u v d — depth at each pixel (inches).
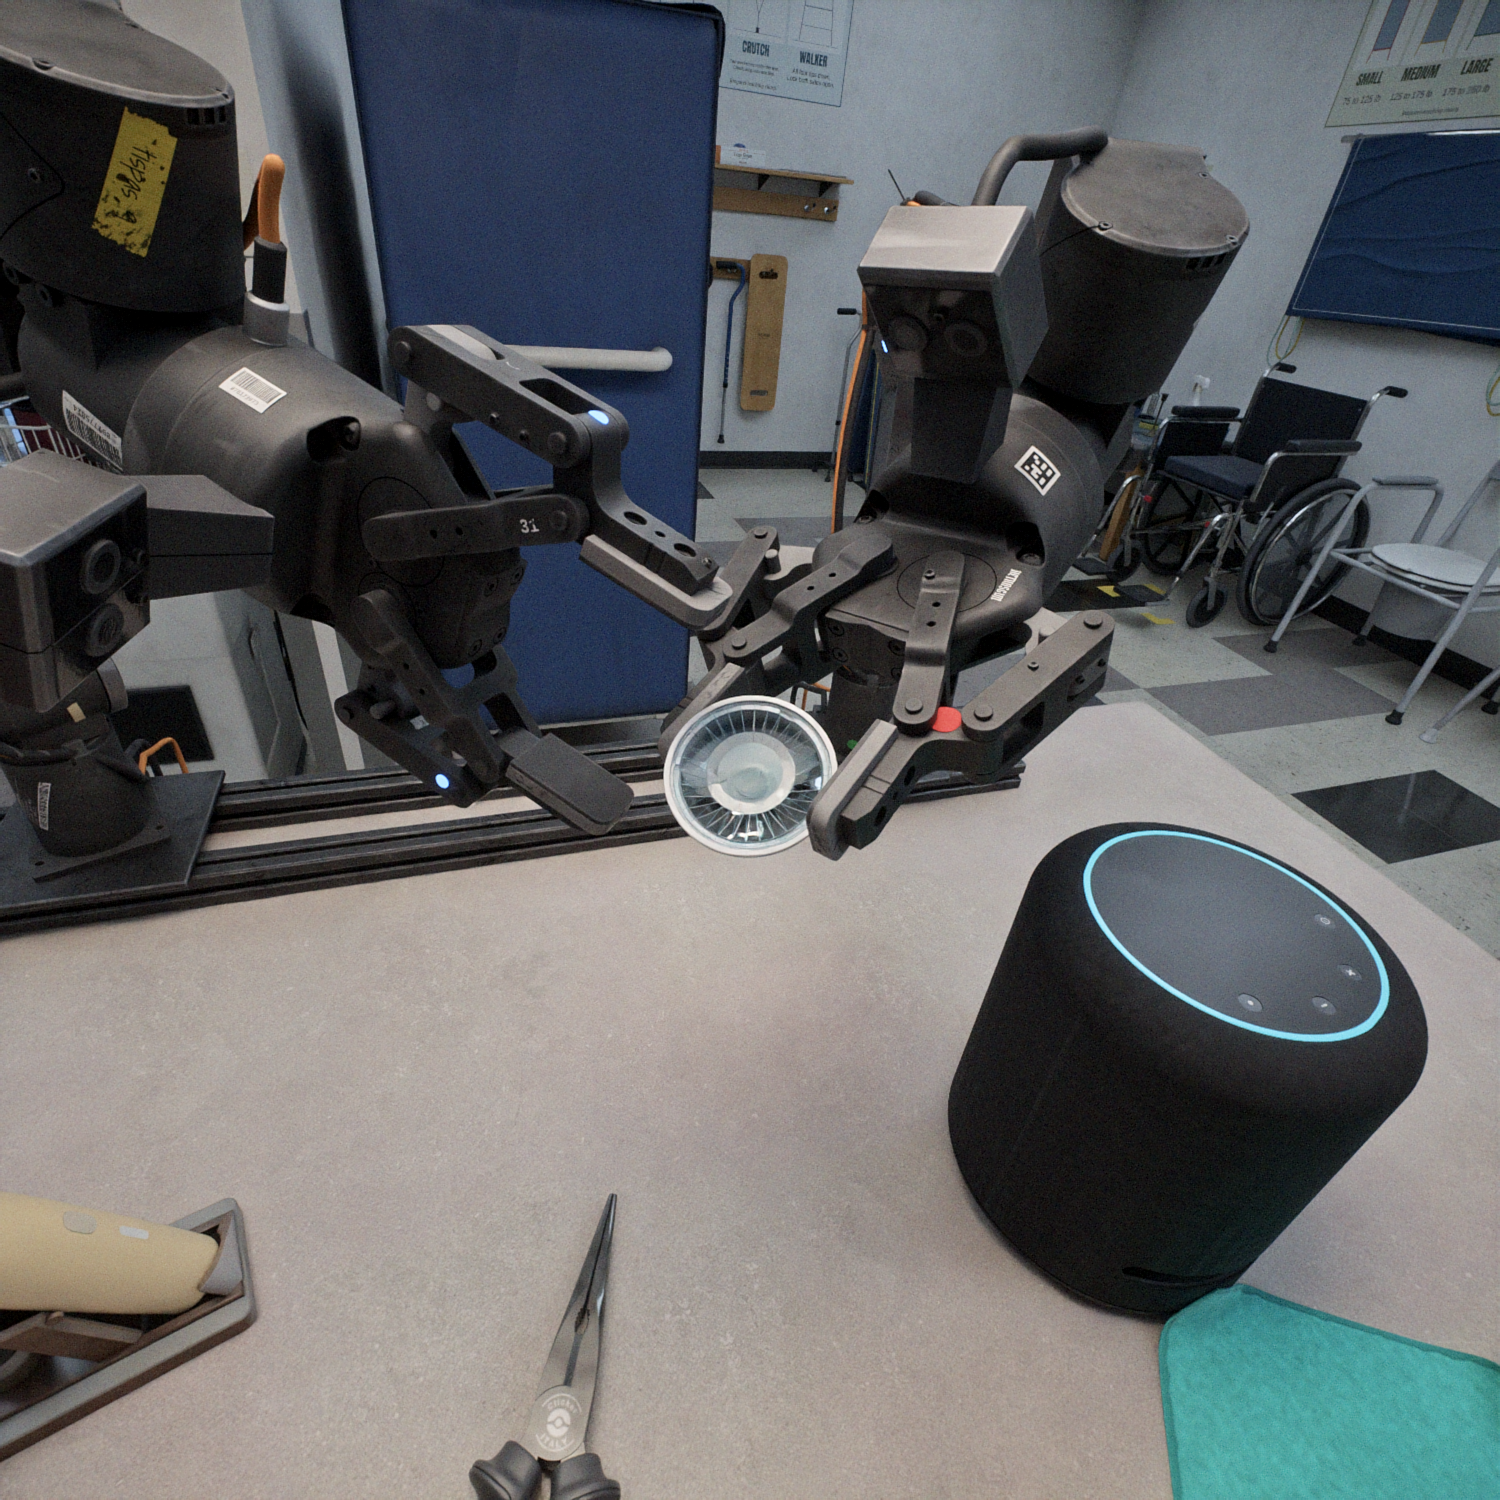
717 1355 15.24
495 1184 17.48
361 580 9.64
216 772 26.06
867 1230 17.37
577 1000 21.65
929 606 9.66
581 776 10.40
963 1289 16.57
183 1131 17.84
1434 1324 16.81
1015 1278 16.83
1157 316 9.90
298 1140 17.89
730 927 24.34
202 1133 17.84
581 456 7.80
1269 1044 12.50
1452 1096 21.58
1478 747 103.32
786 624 10.25
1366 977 13.83
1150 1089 13.08
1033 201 171.30
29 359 9.11
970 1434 14.58
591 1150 18.29
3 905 20.82
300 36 54.39
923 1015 22.25
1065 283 10.07
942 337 8.94
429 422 8.59
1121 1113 13.66
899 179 160.77
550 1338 15.23
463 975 22.00
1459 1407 15.56
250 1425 13.80
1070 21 154.95
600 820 9.97
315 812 26.38
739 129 147.74
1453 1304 17.17
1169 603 122.59
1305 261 133.83
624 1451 13.95
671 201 54.18
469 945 22.89
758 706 9.45
